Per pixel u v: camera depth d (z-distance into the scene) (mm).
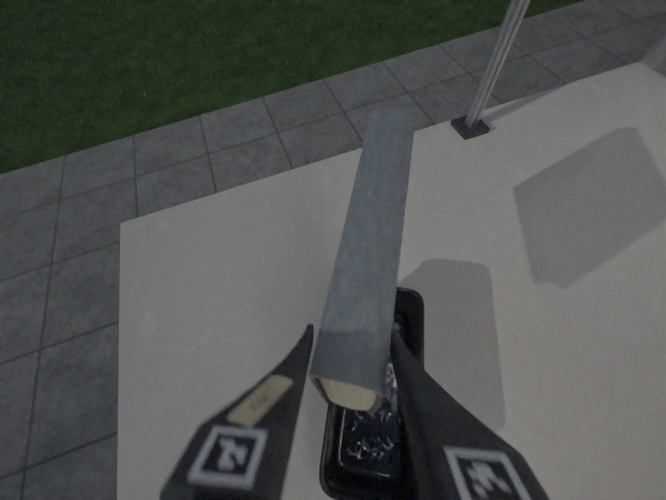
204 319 521
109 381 1274
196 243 600
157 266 582
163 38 2728
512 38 521
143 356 498
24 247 1670
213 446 95
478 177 619
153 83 2381
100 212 1748
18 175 1970
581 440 394
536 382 431
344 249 196
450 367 450
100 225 1700
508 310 483
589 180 592
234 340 498
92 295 1484
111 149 2016
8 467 1150
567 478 377
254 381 464
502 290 500
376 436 415
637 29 2153
